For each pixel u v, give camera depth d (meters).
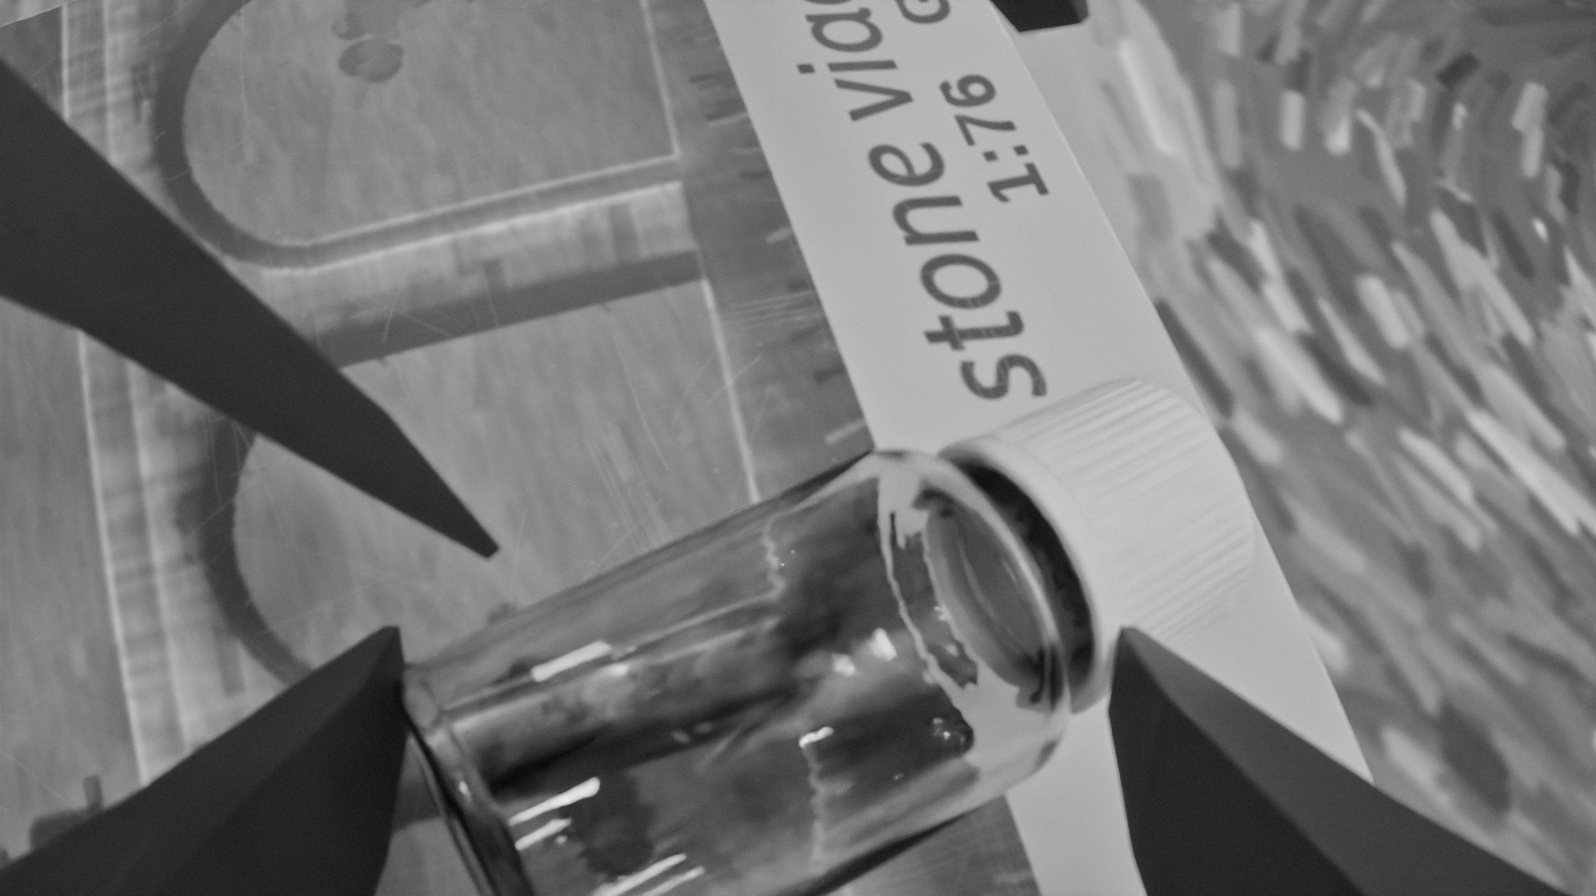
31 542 0.185
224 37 0.233
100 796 0.168
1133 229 0.243
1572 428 0.229
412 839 0.169
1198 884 0.104
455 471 0.194
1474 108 0.267
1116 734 0.125
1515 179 0.258
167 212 0.214
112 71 0.229
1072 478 0.126
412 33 0.234
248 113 0.224
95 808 0.168
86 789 0.169
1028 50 0.263
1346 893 0.081
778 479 0.196
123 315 0.082
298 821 0.099
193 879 0.083
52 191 0.077
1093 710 0.182
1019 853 0.173
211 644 0.180
